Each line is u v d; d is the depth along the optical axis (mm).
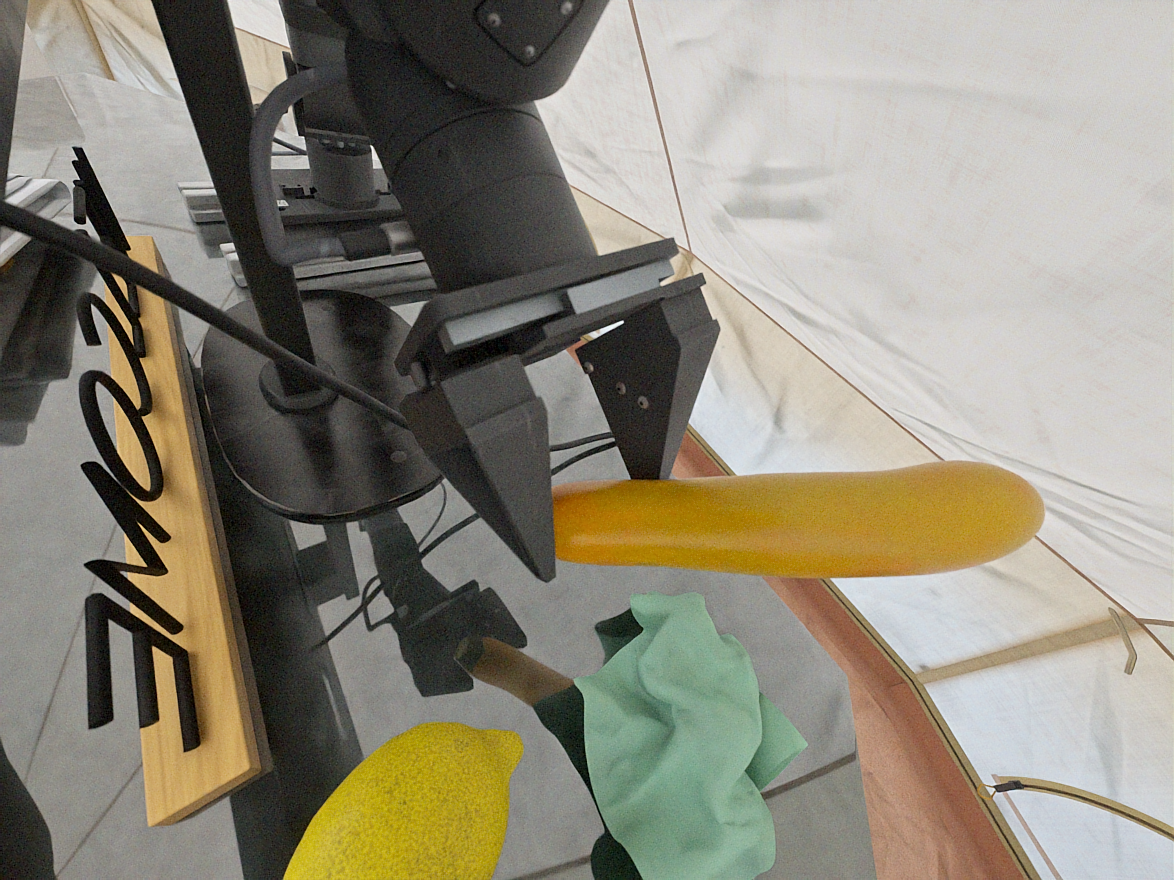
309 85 158
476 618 281
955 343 516
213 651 218
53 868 175
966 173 341
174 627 212
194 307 141
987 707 913
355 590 273
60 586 234
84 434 289
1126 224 279
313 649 247
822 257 622
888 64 330
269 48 1462
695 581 345
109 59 1578
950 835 941
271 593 259
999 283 394
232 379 340
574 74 775
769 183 596
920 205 401
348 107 406
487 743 203
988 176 328
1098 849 753
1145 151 245
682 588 337
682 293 164
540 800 231
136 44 1533
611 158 982
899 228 446
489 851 173
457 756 185
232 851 190
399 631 264
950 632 959
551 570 176
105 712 138
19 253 373
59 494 262
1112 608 741
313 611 259
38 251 380
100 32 1522
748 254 877
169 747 192
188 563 240
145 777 185
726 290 1184
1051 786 814
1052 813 811
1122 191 268
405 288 491
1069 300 351
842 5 327
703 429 1393
